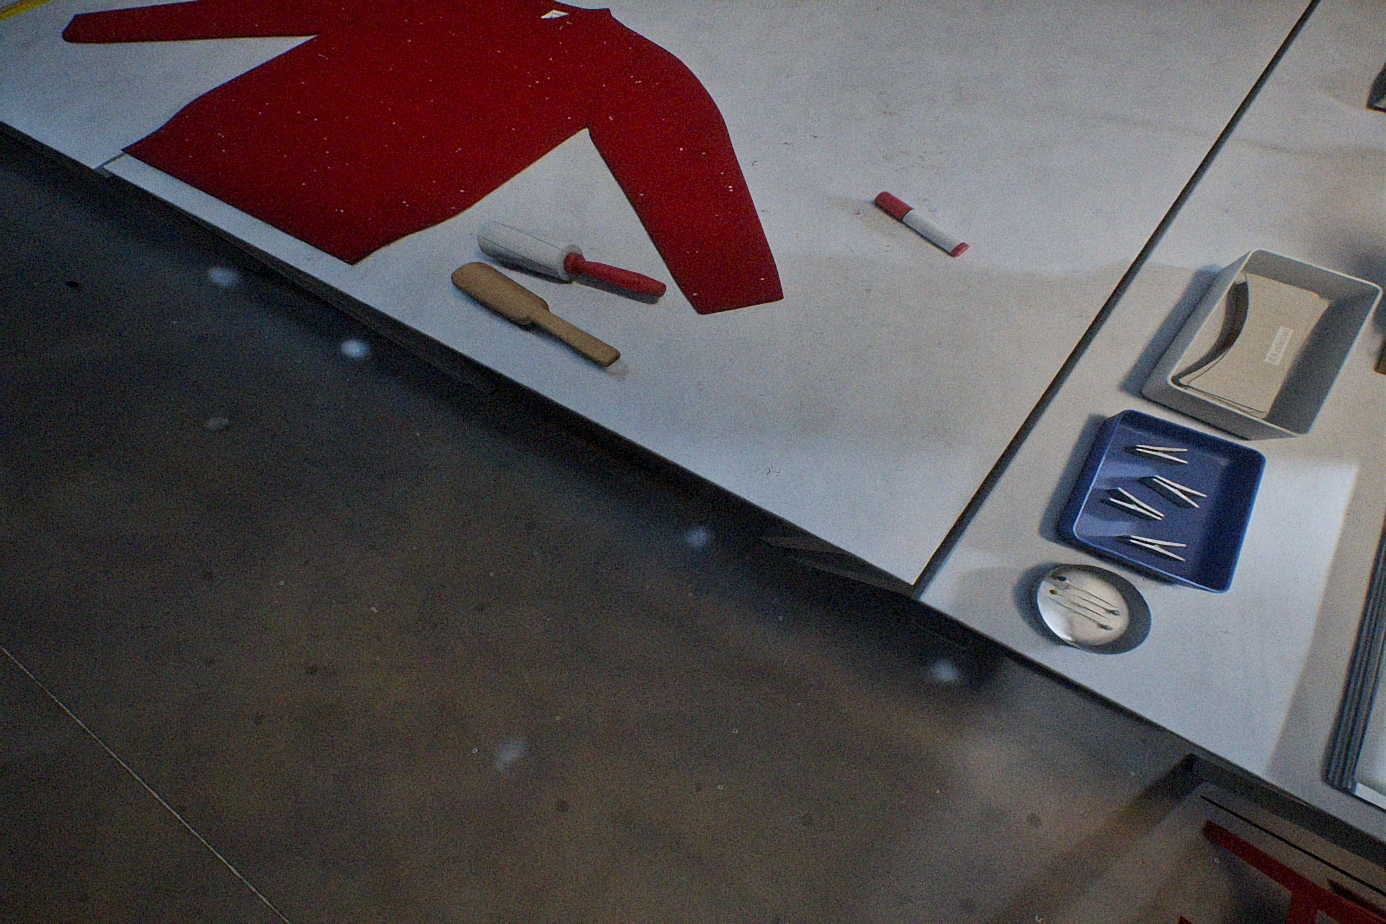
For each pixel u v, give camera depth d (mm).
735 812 997
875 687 1082
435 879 969
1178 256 462
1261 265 431
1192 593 339
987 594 343
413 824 1007
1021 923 914
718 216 491
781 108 571
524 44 628
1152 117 544
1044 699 1062
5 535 1295
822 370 423
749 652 1119
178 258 1692
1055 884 935
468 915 944
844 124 556
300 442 1381
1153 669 321
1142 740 1025
